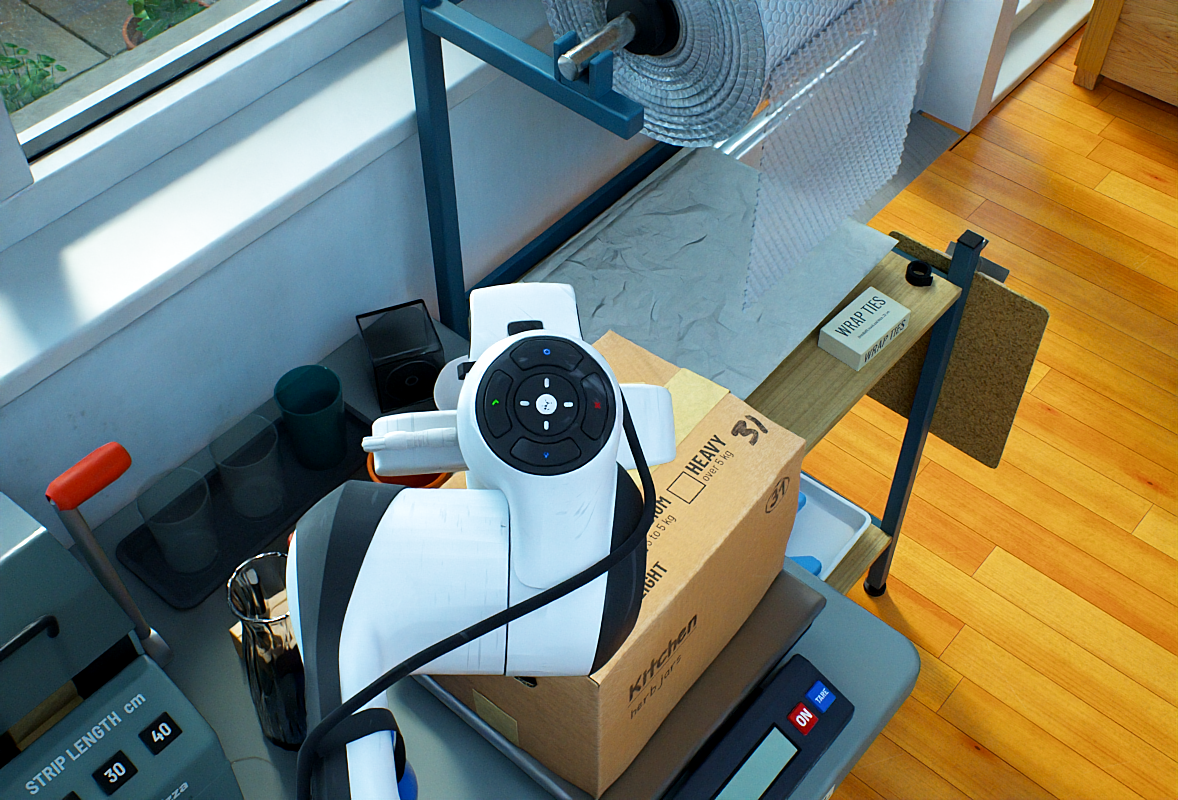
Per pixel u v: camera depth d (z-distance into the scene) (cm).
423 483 144.8
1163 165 297.2
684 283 169.4
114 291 129.2
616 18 125.4
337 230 153.2
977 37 289.1
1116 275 275.6
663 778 119.6
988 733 211.3
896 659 133.0
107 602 110.9
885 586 226.5
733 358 161.3
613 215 177.4
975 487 241.3
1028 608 225.6
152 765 110.9
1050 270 276.5
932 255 178.6
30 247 133.0
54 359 125.3
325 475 146.3
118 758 109.4
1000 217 286.5
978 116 304.3
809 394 162.5
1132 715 213.6
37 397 131.5
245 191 138.5
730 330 164.3
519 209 179.7
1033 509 238.4
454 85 150.3
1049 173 295.5
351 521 70.2
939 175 295.1
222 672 131.6
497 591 69.7
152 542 140.5
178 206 137.0
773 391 162.8
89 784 108.7
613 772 117.0
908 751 209.1
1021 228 284.4
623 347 125.6
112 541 141.2
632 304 167.0
